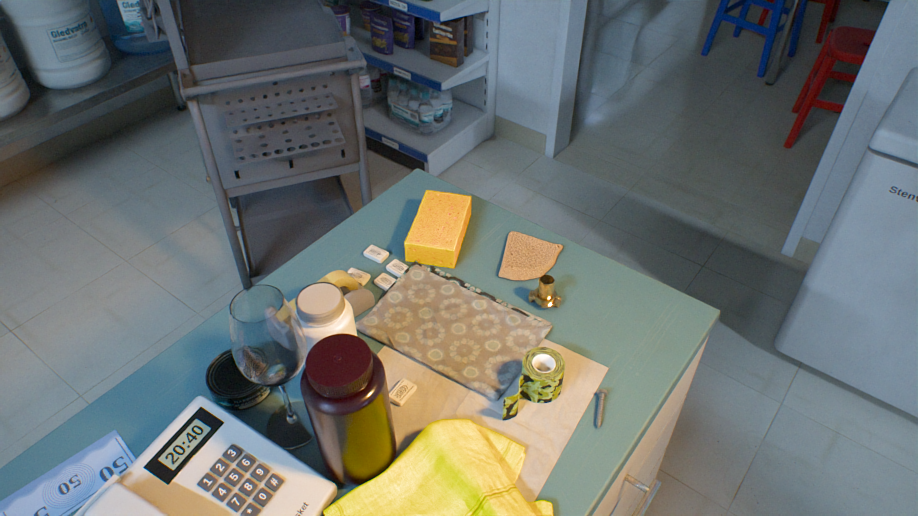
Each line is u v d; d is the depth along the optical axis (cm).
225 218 193.3
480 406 90.4
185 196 268.8
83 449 85.8
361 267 110.1
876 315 180.4
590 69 345.8
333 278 98.1
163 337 215.8
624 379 93.9
